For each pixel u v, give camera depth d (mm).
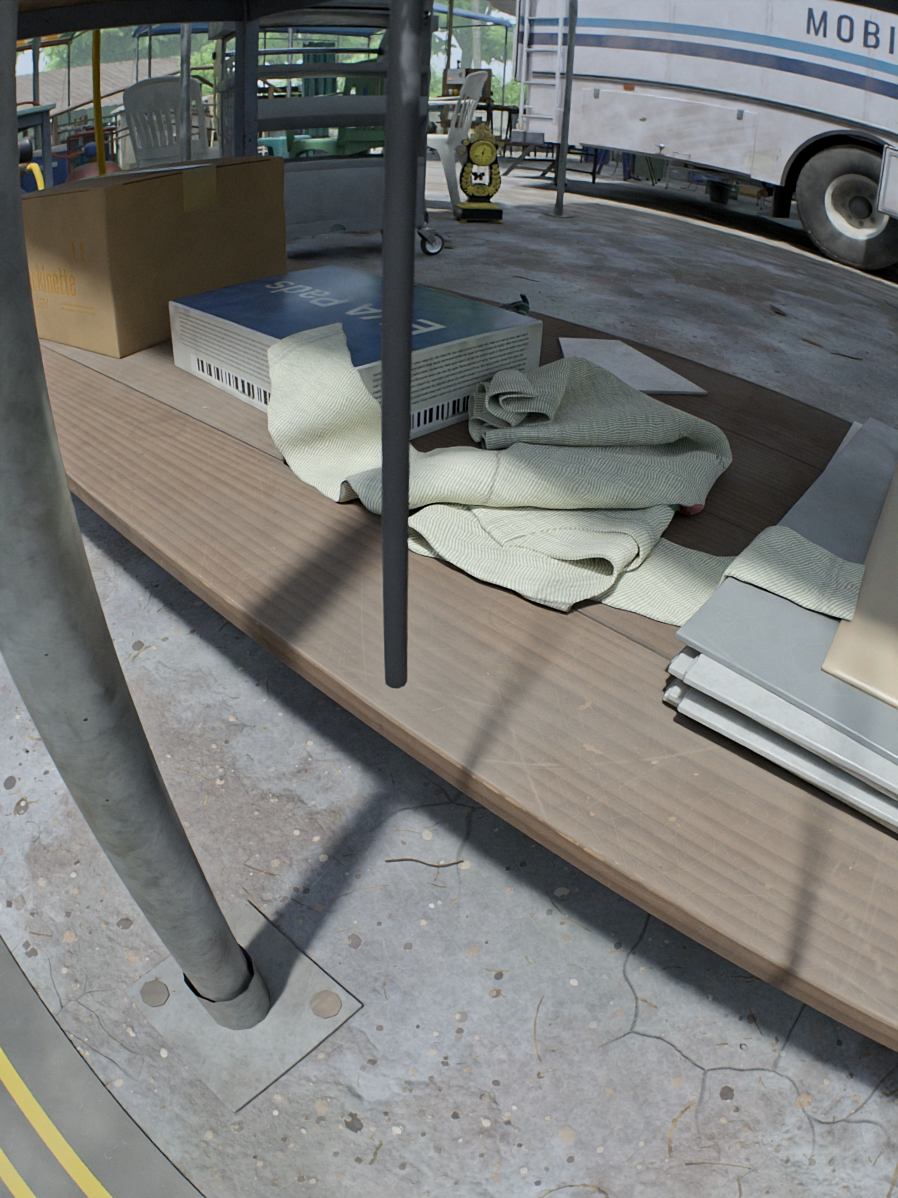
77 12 636
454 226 3040
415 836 587
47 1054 385
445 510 427
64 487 196
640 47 3685
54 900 499
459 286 2036
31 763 609
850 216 3611
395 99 101
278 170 742
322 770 638
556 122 4432
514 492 431
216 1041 420
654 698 333
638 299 2067
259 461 502
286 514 447
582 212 3866
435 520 415
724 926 237
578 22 3824
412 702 326
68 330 727
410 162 109
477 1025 453
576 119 4322
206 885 341
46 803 576
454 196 3339
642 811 281
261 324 546
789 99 3284
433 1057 432
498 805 294
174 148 2640
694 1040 437
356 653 350
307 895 535
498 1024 454
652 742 311
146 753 267
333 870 556
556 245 2763
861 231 3605
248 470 491
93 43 710
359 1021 452
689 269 2626
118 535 922
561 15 3752
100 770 243
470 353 532
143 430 545
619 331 1749
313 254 2428
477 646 358
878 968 214
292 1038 429
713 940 241
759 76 3313
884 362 1886
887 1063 394
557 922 524
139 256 648
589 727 317
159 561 425
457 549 408
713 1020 449
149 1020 424
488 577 392
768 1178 335
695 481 450
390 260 121
